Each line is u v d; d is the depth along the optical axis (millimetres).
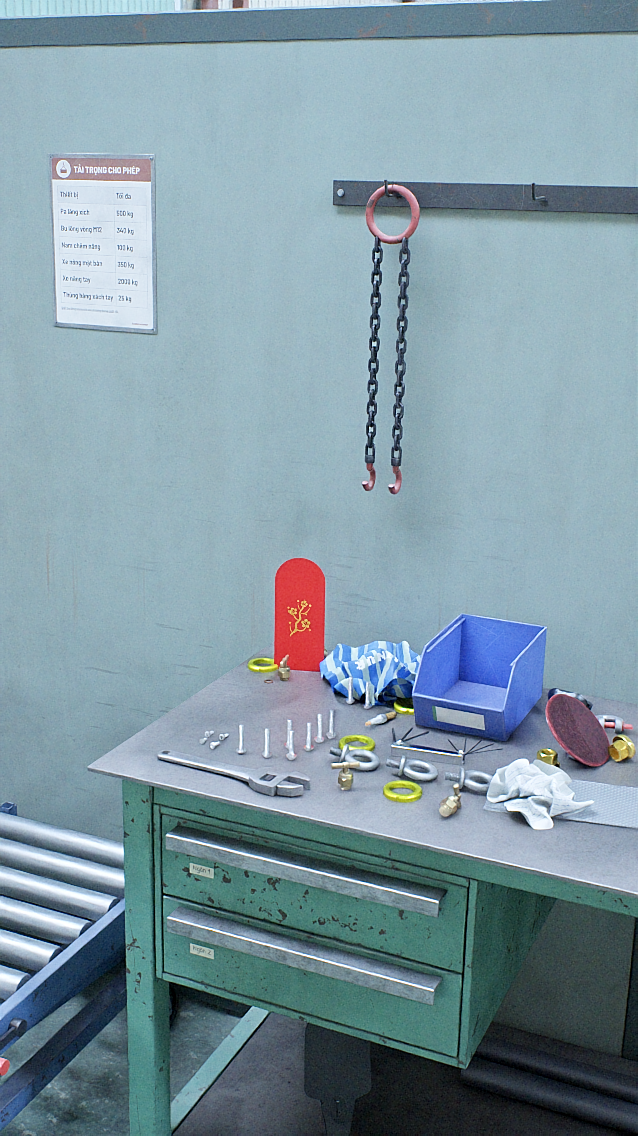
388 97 2106
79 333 2460
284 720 2087
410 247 2154
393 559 2309
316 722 2082
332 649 2406
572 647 2213
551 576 2197
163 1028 2060
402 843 1718
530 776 1807
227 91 2217
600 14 1942
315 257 2227
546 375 2114
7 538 2653
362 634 2373
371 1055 2348
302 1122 2177
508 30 2002
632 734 2064
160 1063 2067
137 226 2350
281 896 1869
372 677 2203
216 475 2415
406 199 2094
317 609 2265
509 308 2111
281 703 2155
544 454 2148
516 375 2134
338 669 2197
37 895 2453
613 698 2206
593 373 2082
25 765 2788
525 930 2050
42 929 2344
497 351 2137
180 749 1971
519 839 1723
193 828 1904
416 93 2086
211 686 2220
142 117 2294
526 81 2012
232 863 1848
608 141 1985
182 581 2505
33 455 2575
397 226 2154
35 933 2355
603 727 2060
